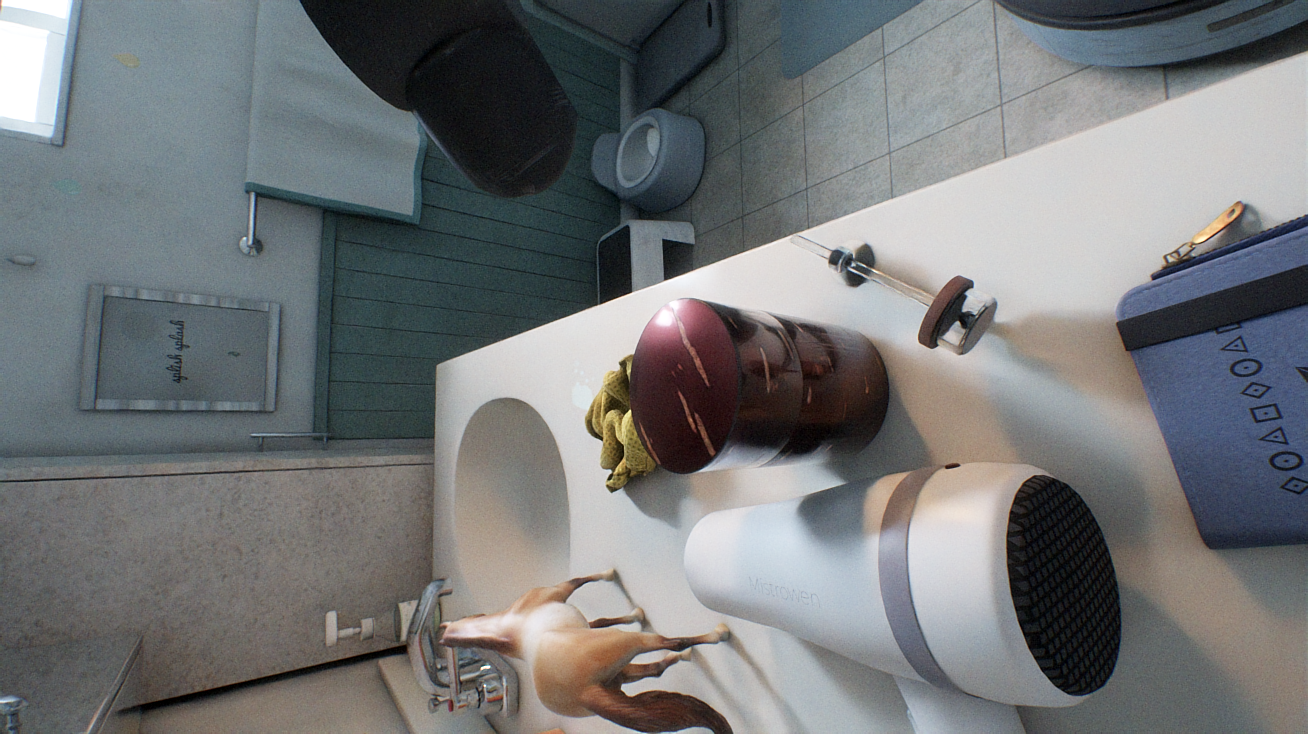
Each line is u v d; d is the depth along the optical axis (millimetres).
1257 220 183
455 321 1553
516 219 1693
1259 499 171
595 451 536
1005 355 245
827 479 319
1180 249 198
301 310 1326
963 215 262
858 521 216
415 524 1043
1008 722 204
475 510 931
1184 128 199
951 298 225
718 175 1654
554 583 853
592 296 1843
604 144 1817
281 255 1309
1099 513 214
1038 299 235
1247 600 180
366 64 81
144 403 1127
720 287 401
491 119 88
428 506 1060
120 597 785
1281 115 178
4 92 1113
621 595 488
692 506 415
